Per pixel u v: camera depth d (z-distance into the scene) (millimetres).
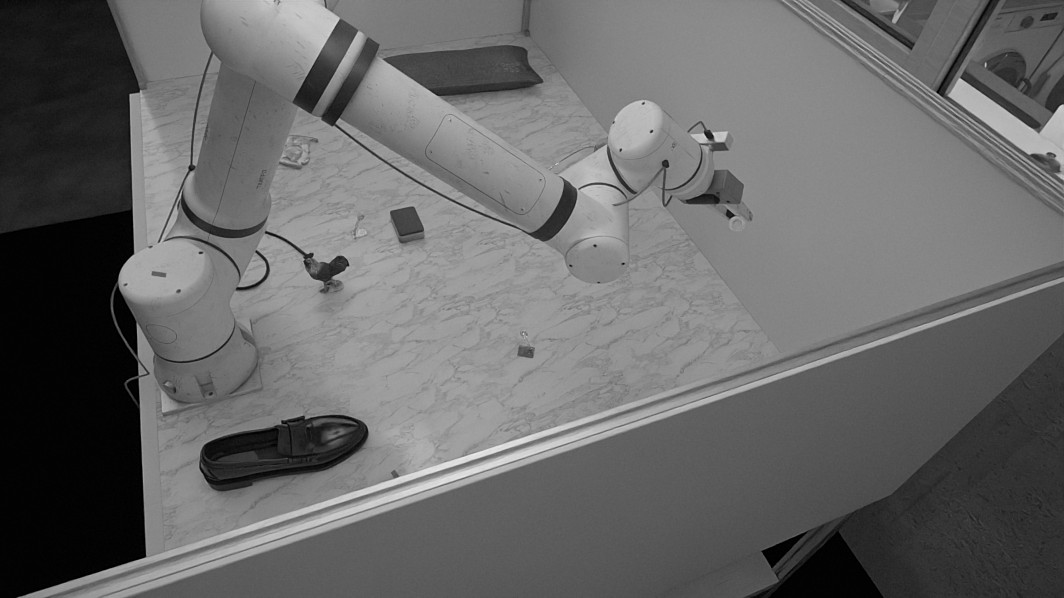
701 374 1477
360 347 1464
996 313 755
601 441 593
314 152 1904
